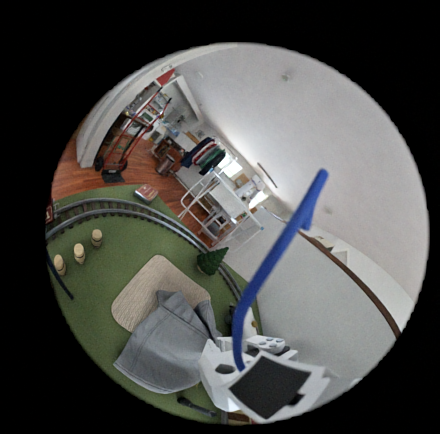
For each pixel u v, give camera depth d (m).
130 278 0.128
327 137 0.763
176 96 1.668
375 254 0.965
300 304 0.314
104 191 0.137
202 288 0.260
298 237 0.587
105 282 0.082
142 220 0.226
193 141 2.320
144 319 0.095
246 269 0.718
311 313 0.259
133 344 0.058
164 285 0.179
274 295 0.426
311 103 0.488
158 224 0.273
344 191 1.166
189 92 1.487
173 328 0.099
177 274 0.226
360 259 1.348
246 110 1.427
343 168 0.906
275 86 0.527
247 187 1.878
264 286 0.505
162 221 0.279
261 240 0.868
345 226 1.630
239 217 2.854
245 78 0.565
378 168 0.383
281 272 0.498
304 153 1.406
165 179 2.079
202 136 4.015
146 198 0.259
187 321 0.114
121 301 0.089
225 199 0.931
